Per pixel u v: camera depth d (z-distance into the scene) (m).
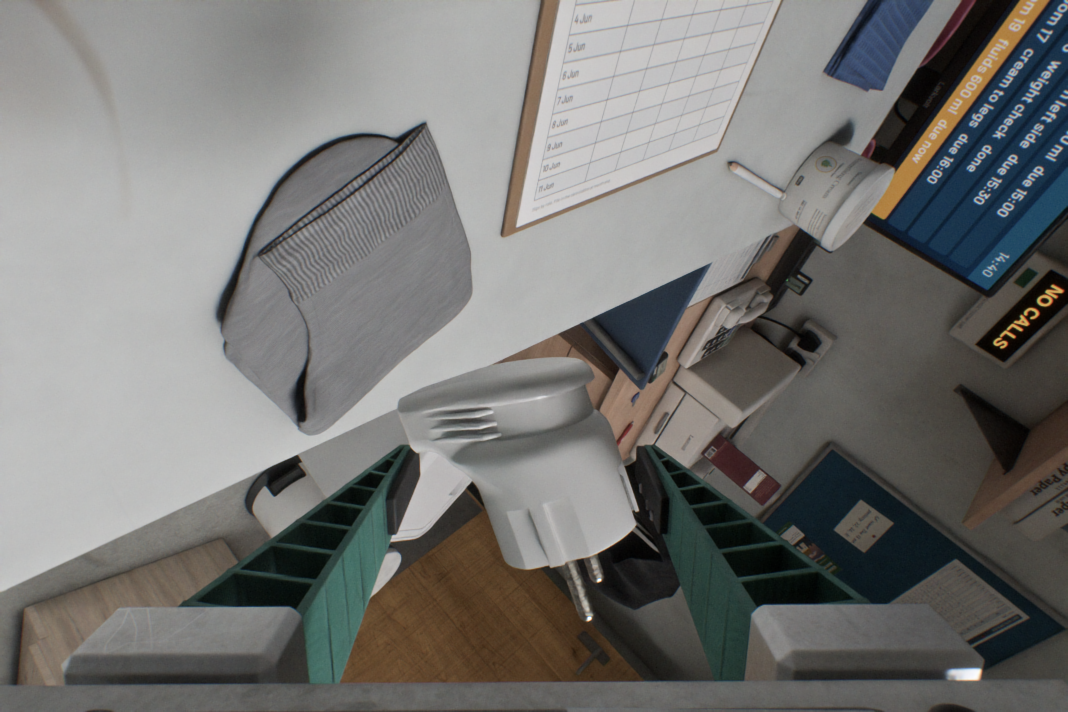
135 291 0.223
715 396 1.458
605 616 2.864
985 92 1.070
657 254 0.538
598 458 0.143
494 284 0.387
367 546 0.121
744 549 0.107
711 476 2.128
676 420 1.566
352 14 0.213
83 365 0.228
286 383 0.293
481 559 2.699
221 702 0.063
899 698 0.064
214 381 0.277
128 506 0.290
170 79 0.187
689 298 1.021
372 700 0.063
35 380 0.219
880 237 1.496
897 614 0.082
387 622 2.483
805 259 1.530
